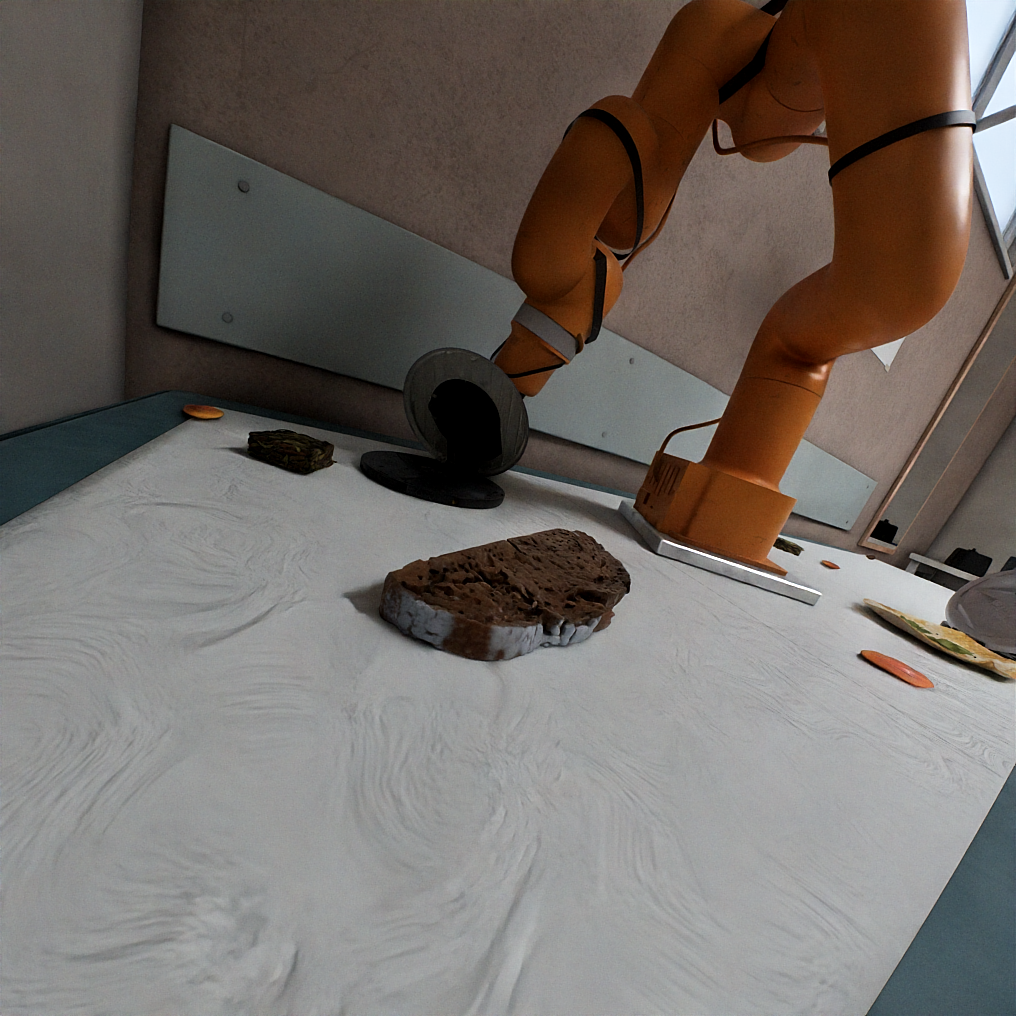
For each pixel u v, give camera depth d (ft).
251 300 1.398
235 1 1.081
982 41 2.546
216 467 0.734
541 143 1.591
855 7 0.665
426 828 0.249
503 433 1.166
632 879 0.255
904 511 4.969
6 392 0.817
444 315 1.704
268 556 0.501
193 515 0.536
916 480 4.718
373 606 0.472
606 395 2.233
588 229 0.999
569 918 0.223
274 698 0.306
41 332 0.895
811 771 0.417
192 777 0.231
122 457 0.642
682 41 0.939
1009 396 5.157
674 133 1.000
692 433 2.650
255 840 0.212
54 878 0.169
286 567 0.490
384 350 1.666
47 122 0.781
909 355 3.524
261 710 0.292
